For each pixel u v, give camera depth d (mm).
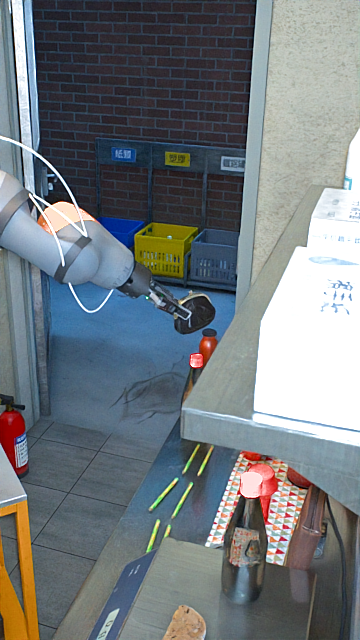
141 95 4727
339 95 1976
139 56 4620
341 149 2037
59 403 3196
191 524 1299
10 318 2686
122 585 1088
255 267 2280
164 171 4903
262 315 795
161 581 1022
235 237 4858
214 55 4464
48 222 1158
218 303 4465
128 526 1288
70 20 4667
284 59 1983
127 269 1308
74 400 3226
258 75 2016
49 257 1203
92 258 1226
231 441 590
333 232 987
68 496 2556
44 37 4774
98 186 5068
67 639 1044
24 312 2774
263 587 1017
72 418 3075
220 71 4494
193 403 599
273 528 1289
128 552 1223
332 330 535
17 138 2514
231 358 685
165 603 982
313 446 566
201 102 4617
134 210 5105
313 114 2021
